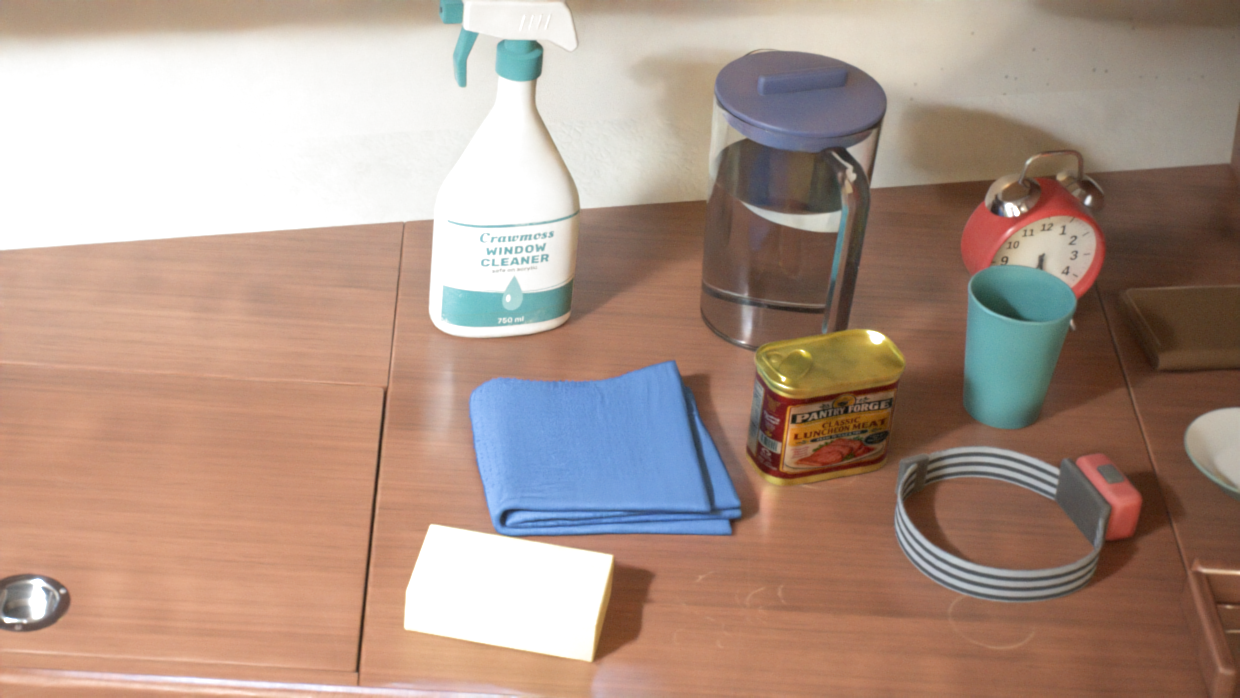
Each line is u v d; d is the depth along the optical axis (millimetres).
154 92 2003
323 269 2019
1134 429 1914
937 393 1935
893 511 1810
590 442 1819
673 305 2011
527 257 1921
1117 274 2095
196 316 1952
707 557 1752
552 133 2098
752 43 2115
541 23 1844
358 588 1700
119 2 1971
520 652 1658
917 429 1895
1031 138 2208
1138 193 2208
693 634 1685
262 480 1789
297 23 2013
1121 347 2006
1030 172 2217
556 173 1905
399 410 1869
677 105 2118
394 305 1983
